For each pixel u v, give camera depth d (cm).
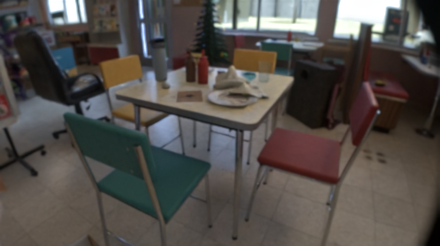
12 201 147.6
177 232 127.5
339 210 136.3
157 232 127.7
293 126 241.2
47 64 164.0
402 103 201.3
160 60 130.4
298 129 234.8
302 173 101.4
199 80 129.9
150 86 129.6
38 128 251.7
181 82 135.6
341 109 278.1
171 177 98.1
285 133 130.8
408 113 268.4
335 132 227.1
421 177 156.4
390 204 136.3
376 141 208.6
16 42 168.8
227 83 113.2
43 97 197.1
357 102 101.3
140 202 85.5
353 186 154.8
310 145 118.4
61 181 168.2
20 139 229.0
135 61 177.5
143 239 123.5
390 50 273.1
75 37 582.4
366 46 200.7
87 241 91.9
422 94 268.6
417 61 220.8
